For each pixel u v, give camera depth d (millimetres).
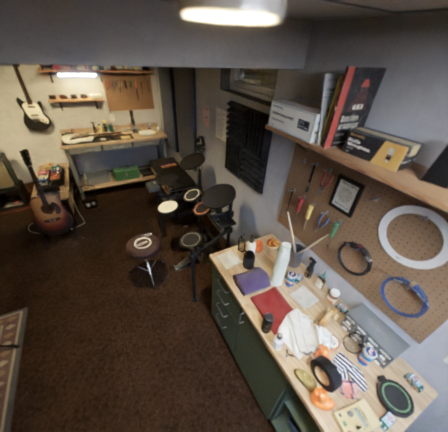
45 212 2767
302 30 1191
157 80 3821
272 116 1267
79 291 2445
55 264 2719
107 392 1755
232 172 2244
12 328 2098
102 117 3803
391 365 1172
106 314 2254
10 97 3183
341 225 1337
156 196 2790
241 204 2349
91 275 2617
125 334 2109
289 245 1367
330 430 959
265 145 1725
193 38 990
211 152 2672
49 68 3206
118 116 3901
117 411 1668
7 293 2385
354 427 946
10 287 2443
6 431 1552
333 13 956
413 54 877
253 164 1898
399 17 886
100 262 2776
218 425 1632
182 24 946
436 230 939
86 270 2670
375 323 1227
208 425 1630
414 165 928
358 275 1264
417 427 1241
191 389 1796
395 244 1095
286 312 1377
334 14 980
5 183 3365
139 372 1872
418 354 1140
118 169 4001
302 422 1299
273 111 1251
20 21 747
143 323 2200
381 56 969
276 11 261
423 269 1016
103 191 4072
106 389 1770
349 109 980
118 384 1800
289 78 1421
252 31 1083
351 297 1416
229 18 339
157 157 4595
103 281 2560
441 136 864
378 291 1233
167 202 2602
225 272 1607
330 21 1118
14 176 3460
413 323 1112
